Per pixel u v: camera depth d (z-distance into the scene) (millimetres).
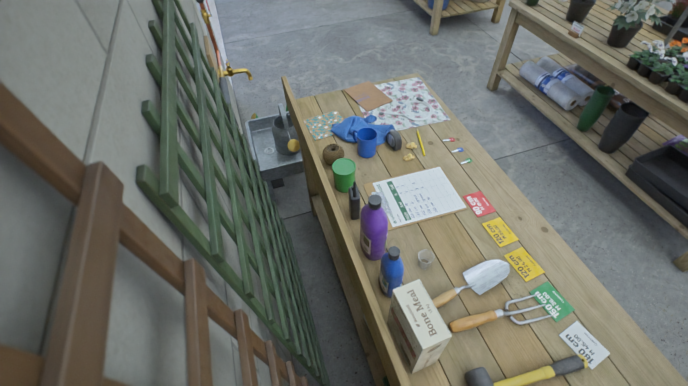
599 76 2093
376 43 3672
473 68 3312
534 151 2565
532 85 2778
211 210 614
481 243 1124
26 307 205
